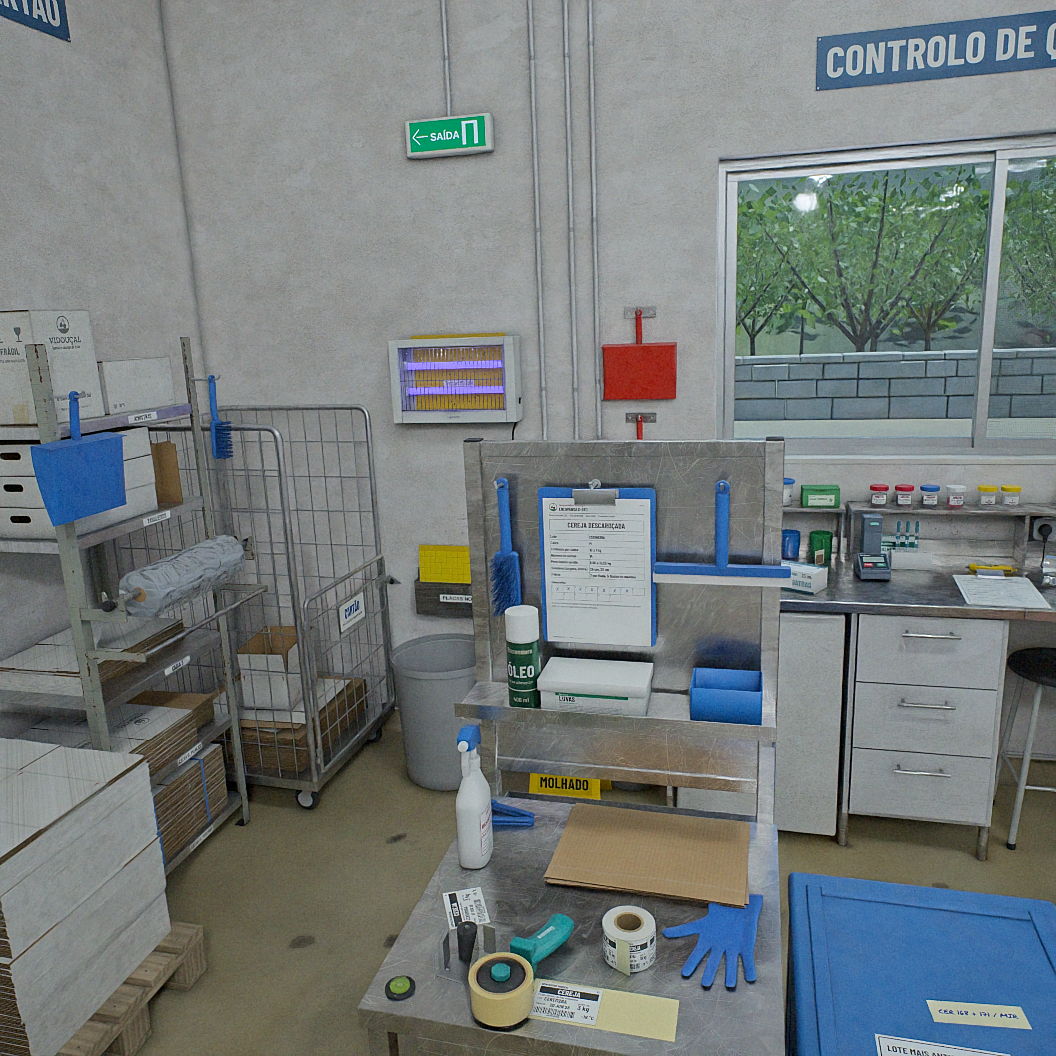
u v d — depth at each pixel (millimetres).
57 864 2084
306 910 2797
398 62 3333
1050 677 2824
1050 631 3225
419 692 3362
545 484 1734
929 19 2877
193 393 2936
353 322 3622
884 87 2954
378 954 2588
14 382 2384
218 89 3534
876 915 1701
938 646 2743
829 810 2985
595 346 3380
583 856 1673
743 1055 1223
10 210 2831
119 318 3323
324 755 3466
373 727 3713
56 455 2229
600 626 1746
